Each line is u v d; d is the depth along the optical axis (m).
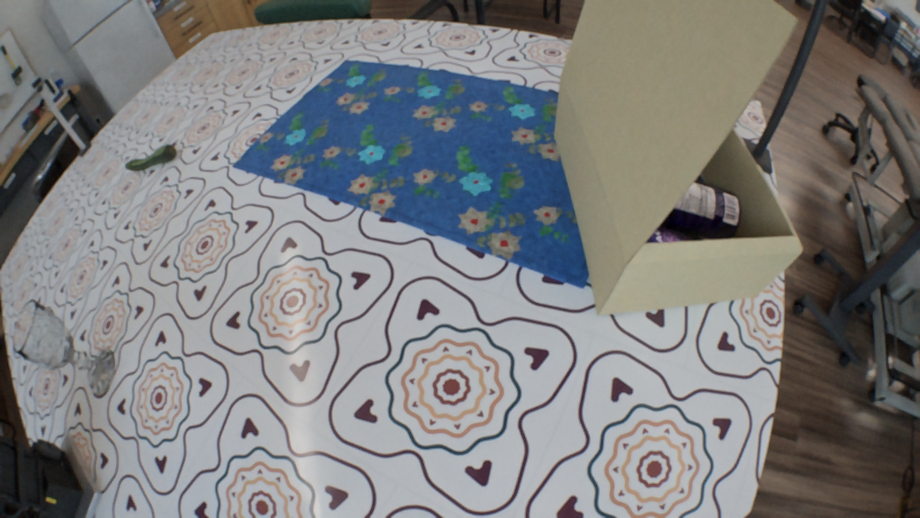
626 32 0.268
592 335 0.367
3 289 0.577
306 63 0.785
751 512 0.735
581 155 0.391
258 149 0.607
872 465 0.625
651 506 0.266
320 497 0.307
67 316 0.472
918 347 0.704
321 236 0.480
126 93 1.733
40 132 1.249
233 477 0.319
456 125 0.562
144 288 0.477
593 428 0.317
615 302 0.348
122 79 1.659
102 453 0.329
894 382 0.749
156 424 0.354
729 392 0.307
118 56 1.553
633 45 0.260
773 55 0.122
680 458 0.285
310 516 0.296
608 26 0.298
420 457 0.323
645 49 0.243
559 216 0.447
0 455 0.159
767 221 0.325
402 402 0.355
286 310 0.426
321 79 0.721
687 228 0.342
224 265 0.477
